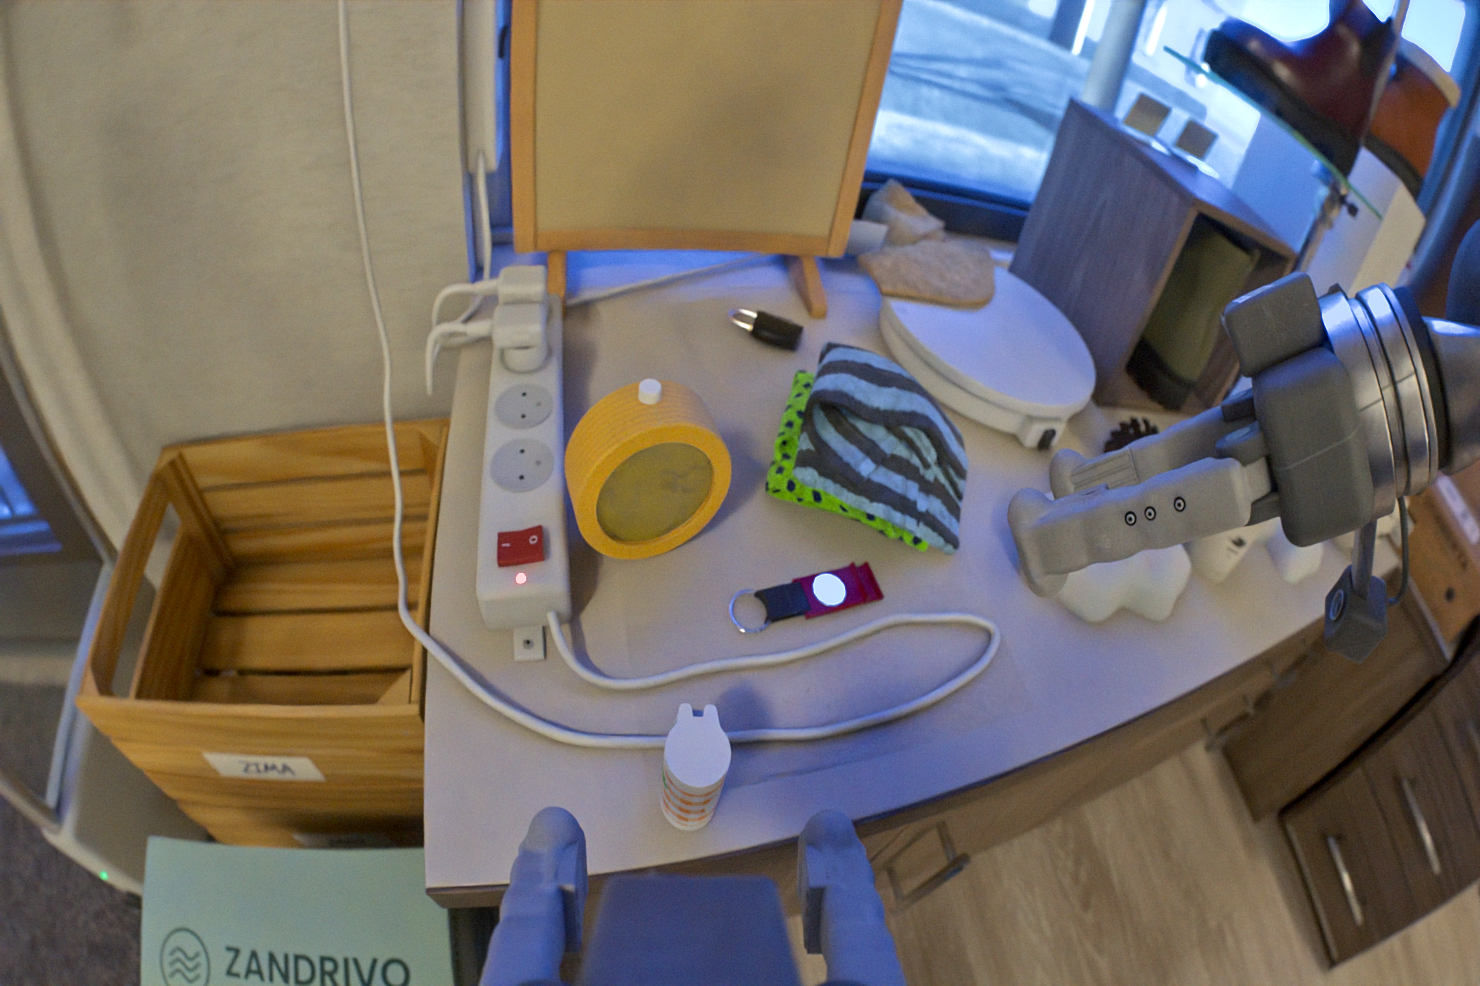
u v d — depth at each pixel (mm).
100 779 382
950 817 497
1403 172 470
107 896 460
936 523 446
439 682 327
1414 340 108
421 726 434
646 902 91
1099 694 399
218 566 611
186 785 438
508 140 587
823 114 540
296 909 351
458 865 269
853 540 449
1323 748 747
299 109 381
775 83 510
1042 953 732
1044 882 802
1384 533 544
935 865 688
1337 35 332
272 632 611
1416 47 364
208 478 548
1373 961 666
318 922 352
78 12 206
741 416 510
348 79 330
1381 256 503
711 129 528
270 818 509
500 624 348
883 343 618
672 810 291
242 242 431
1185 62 417
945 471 469
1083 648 423
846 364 455
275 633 611
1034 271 728
